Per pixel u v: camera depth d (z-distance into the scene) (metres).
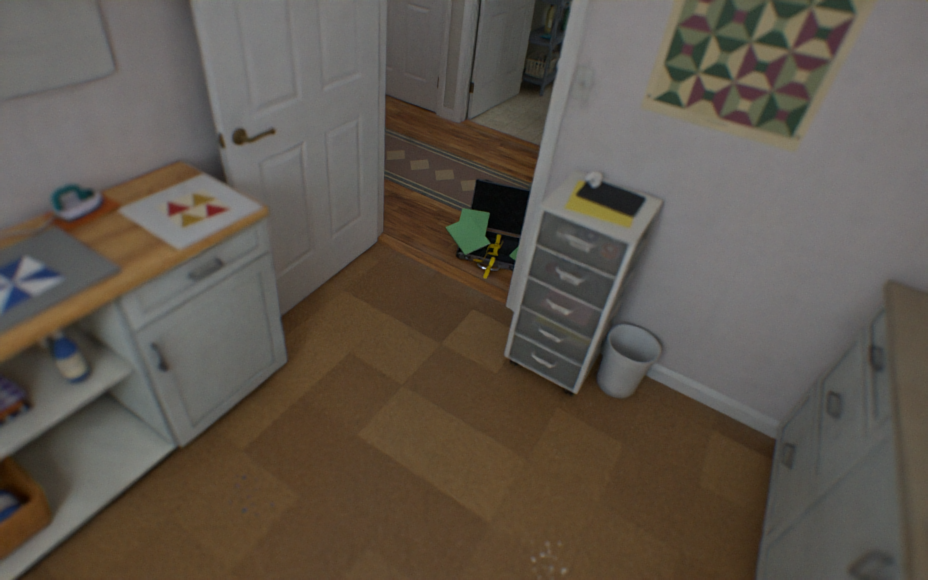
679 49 1.729
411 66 4.483
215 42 1.644
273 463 1.945
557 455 2.091
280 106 1.989
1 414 1.406
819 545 1.414
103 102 1.578
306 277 2.566
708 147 1.834
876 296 1.782
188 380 1.747
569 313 2.130
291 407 2.139
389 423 2.127
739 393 2.259
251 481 1.884
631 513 1.934
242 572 1.654
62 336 1.461
